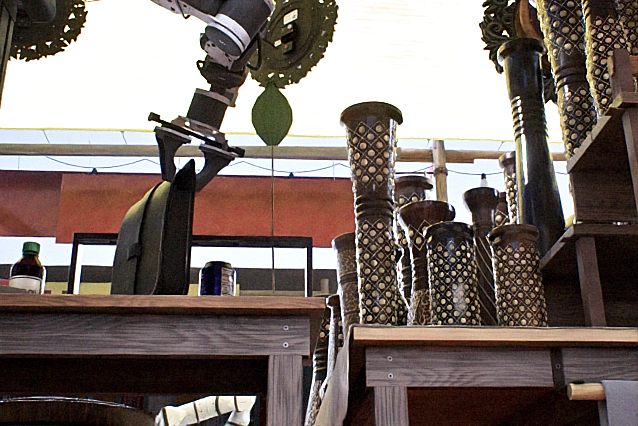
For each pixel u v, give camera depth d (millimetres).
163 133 1294
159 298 1216
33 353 1203
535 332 1251
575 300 1854
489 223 1936
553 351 1270
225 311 1235
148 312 1235
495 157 5531
